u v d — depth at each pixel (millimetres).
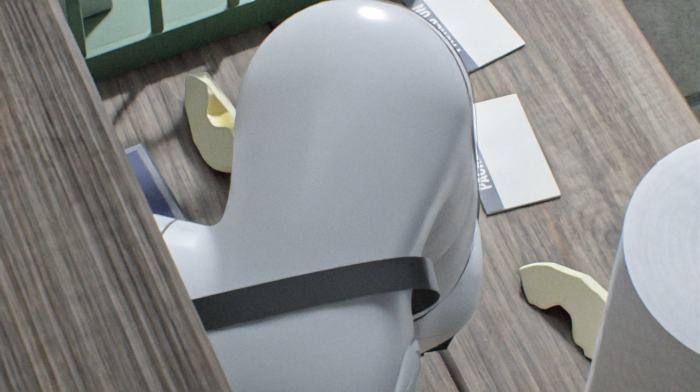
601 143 1167
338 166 620
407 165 626
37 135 546
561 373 1080
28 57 561
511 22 1217
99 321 513
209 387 503
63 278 520
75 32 1140
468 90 790
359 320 611
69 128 548
